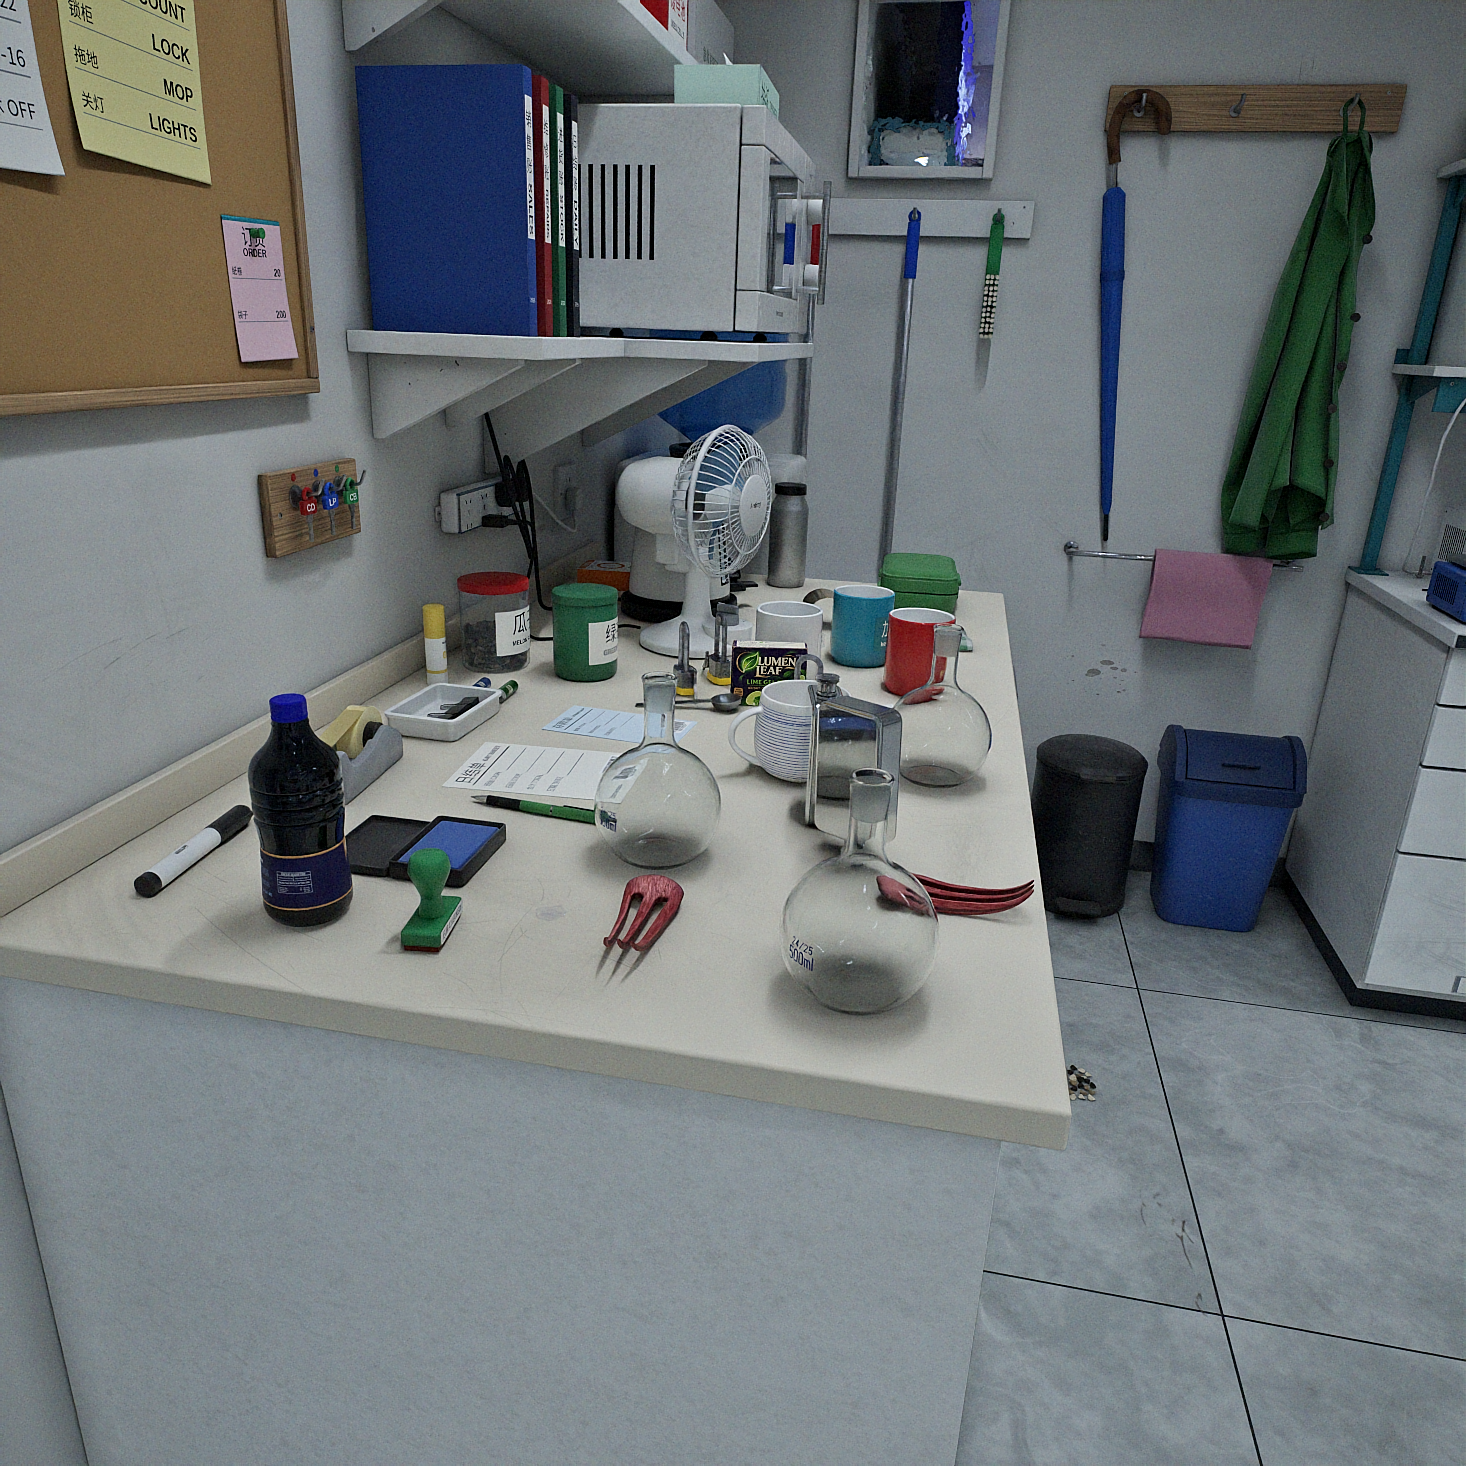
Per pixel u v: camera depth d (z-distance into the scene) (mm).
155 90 848
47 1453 897
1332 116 2109
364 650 1262
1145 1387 1356
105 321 823
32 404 760
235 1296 833
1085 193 2249
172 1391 886
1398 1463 1274
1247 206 2199
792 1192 693
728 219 1352
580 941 778
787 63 2282
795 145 1527
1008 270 2324
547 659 1435
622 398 1461
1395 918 2043
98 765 875
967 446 2457
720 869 890
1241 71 2129
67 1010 770
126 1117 793
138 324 856
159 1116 786
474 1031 690
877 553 2576
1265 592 2347
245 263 972
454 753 1110
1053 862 2451
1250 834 2334
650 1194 717
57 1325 888
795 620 1306
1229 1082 1928
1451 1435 1310
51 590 811
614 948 771
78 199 787
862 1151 672
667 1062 667
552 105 1154
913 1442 741
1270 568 2336
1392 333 2220
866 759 867
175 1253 831
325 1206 782
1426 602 2063
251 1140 775
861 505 2547
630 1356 769
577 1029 680
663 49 1435
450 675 1355
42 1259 865
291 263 1039
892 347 2421
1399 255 2174
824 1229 698
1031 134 2235
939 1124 642
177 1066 766
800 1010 708
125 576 883
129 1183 816
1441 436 2262
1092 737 2480
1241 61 2123
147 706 923
